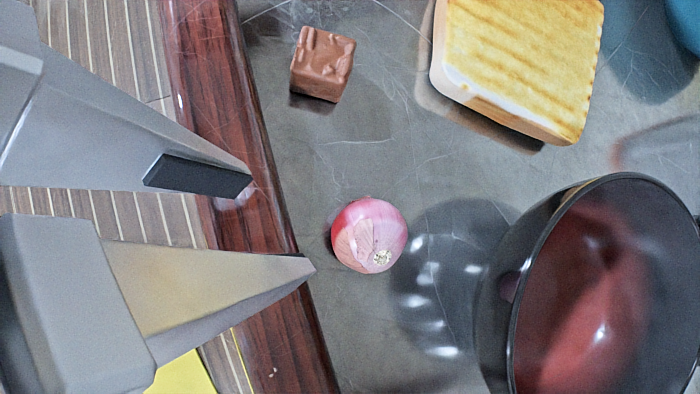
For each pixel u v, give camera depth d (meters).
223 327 0.070
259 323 0.146
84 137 0.062
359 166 0.198
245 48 0.157
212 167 0.093
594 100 0.227
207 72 0.148
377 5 0.205
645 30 0.243
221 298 0.056
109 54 1.011
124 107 0.069
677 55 0.249
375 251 0.169
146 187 0.085
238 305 0.061
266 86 0.192
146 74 1.029
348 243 0.167
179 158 0.083
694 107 0.249
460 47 0.188
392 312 0.196
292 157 0.192
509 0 0.196
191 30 0.148
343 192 0.195
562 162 0.220
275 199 0.152
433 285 0.201
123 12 1.023
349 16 0.201
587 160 0.223
